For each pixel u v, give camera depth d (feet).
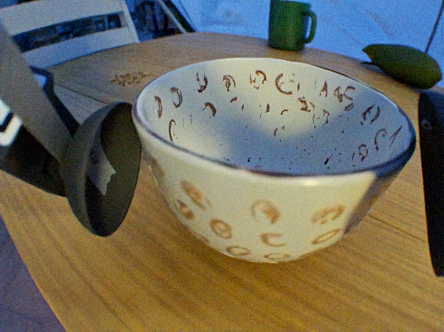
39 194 0.369
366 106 0.277
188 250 0.303
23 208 0.341
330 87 0.324
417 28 1.909
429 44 2.025
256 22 3.177
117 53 1.300
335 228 0.175
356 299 0.244
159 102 0.277
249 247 0.195
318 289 0.259
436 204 0.169
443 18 1.574
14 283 2.233
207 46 1.392
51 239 0.300
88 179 0.230
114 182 0.266
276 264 0.288
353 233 0.323
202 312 0.239
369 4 1.924
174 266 0.284
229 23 3.450
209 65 0.334
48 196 0.367
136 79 0.857
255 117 0.400
